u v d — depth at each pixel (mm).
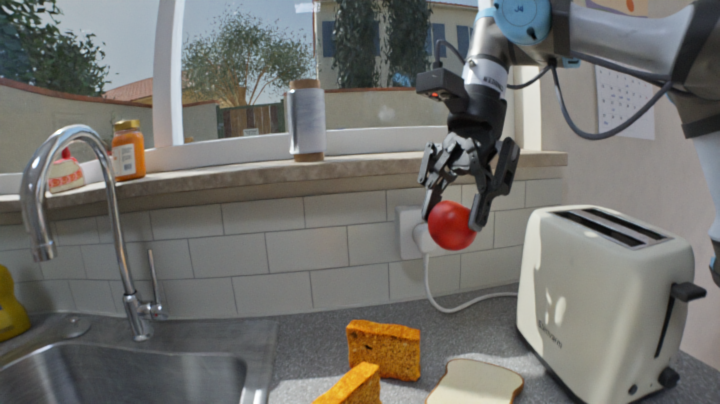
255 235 575
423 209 426
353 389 310
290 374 432
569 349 338
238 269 581
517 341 471
